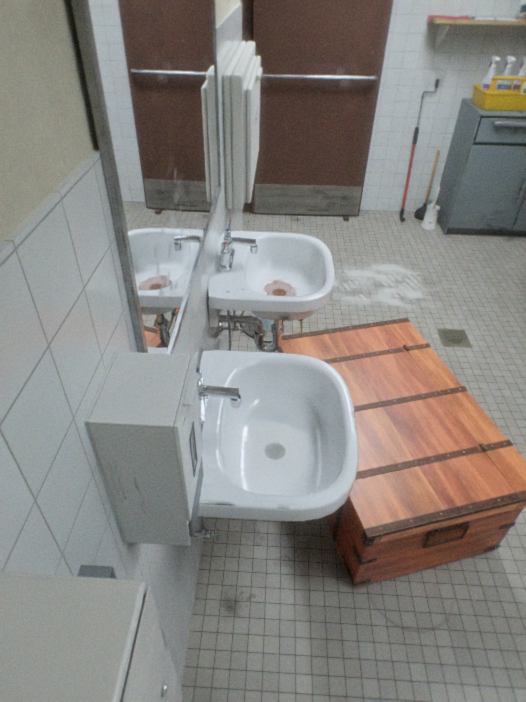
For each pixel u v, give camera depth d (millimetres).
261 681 1458
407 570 1685
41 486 479
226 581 1688
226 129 1860
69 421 539
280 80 3400
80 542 588
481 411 1762
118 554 746
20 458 435
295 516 990
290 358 1337
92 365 601
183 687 1443
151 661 327
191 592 1560
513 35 3314
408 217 4063
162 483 655
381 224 3948
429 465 1572
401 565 1643
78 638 281
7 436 412
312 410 1344
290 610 1617
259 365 1336
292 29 3205
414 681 1465
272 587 1674
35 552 472
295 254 1942
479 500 1473
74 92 532
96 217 592
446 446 1634
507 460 1593
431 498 1476
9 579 306
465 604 1641
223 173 1925
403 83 3535
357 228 3883
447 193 3798
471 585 1691
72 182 519
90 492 614
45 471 486
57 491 516
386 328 2145
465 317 2949
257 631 1565
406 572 1695
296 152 3717
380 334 2110
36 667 269
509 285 3246
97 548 650
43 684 263
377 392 1830
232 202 2057
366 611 1618
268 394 1374
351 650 1527
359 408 1760
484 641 1553
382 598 1652
